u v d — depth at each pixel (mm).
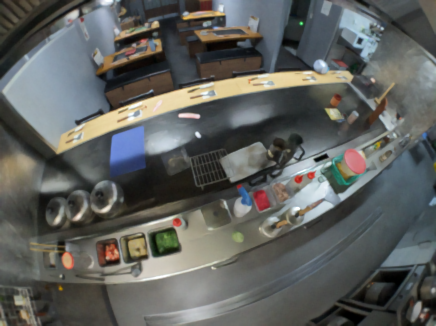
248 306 1163
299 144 913
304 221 792
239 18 2933
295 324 1012
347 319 768
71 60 1275
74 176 908
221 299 1206
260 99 1270
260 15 2249
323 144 1055
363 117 1236
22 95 586
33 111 731
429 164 1919
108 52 2514
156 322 1039
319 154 1058
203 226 728
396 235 1345
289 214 736
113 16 2739
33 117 734
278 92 1328
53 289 539
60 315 437
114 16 2814
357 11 759
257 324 1053
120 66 2212
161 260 692
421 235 879
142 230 764
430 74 595
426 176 1771
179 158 988
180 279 1298
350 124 1173
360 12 764
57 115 1065
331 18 1989
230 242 749
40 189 823
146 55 2103
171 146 1035
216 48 3263
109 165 960
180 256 709
